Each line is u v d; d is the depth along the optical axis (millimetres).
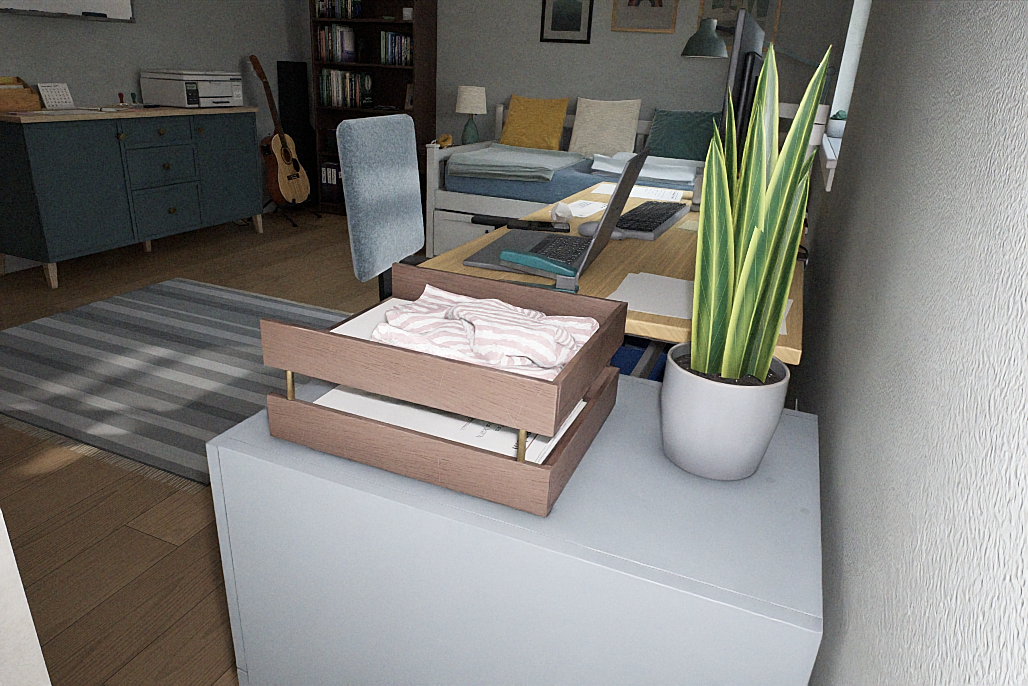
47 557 1526
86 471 1847
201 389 2327
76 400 2205
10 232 3204
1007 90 383
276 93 4948
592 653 606
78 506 1703
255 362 2557
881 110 989
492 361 622
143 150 3509
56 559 1522
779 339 991
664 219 1668
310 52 5092
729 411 658
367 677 745
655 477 702
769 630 528
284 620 770
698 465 698
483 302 713
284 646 787
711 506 659
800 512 657
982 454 309
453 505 639
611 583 572
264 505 716
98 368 2435
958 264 415
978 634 272
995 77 413
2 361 2445
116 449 1947
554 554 586
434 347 617
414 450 656
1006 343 308
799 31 3834
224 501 744
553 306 824
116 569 1504
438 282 877
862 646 457
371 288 3492
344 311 3149
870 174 969
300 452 710
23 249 3207
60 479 1806
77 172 3210
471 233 3896
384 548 666
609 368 823
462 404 616
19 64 3287
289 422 711
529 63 4486
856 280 889
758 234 624
